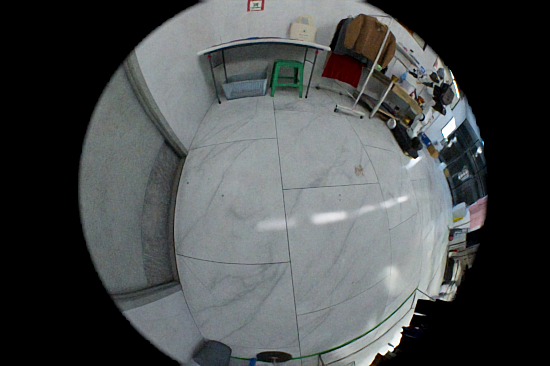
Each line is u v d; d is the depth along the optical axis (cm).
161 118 35.7
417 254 53.4
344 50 49.4
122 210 16.0
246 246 56.4
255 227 60.7
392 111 109.6
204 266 48.3
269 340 28.9
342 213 67.0
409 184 84.6
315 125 94.2
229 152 76.7
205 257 50.6
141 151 29.0
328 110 108.6
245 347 21.9
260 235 59.3
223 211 62.0
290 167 75.5
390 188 78.2
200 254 50.7
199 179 67.6
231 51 66.0
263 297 45.4
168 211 54.6
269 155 77.7
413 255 53.7
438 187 103.7
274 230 61.0
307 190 70.7
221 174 70.1
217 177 69.2
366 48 30.4
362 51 34.5
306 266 54.5
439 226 66.5
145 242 27.4
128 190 21.3
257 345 24.9
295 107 103.4
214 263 50.2
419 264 47.9
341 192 72.1
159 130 40.1
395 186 80.0
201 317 30.1
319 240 60.4
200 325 25.5
